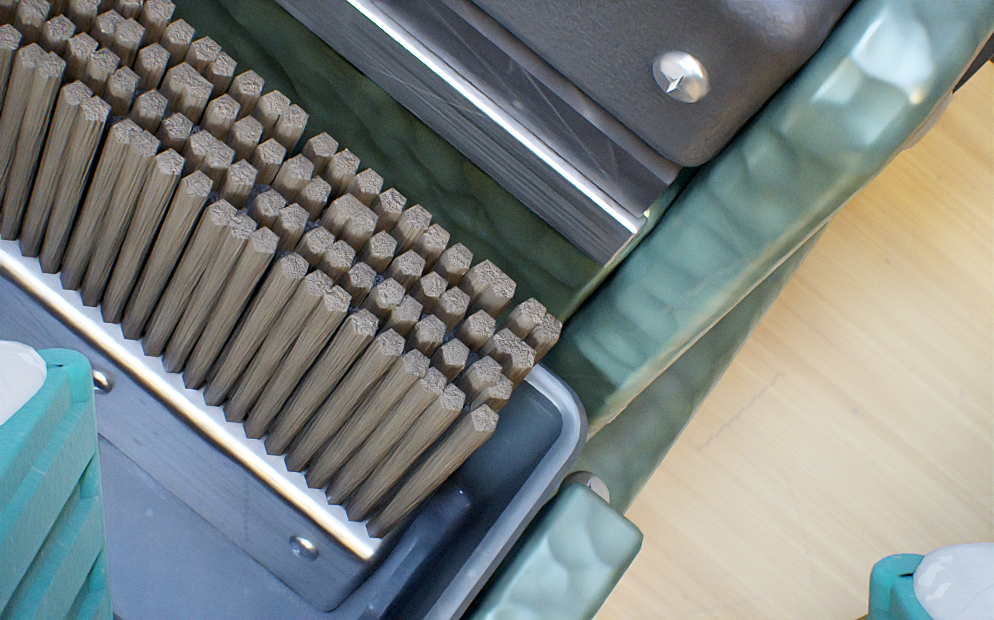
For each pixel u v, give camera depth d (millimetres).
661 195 231
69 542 113
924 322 356
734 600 326
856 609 332
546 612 261
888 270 357
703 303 233
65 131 224
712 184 219
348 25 231
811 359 346
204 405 255
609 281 244
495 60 223
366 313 219
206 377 253
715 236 224
